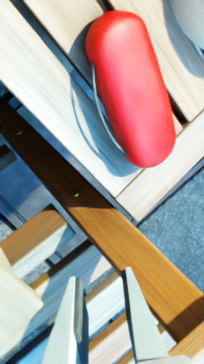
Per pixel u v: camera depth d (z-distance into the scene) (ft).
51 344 0.529
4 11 1.275
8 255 1.902
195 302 1.376
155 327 0.524
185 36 1.573
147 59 1.400
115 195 1.721
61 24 1.361
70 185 2.004
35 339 2.040
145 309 0.558
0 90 2.869
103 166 1.641
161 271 1.501
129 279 0.625
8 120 2.649
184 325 1.342
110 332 2.209
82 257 1.918
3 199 3.212
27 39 1.334
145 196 1.789
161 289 1.455
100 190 3.551
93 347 2.194
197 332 1.252
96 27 1.335
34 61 1.369
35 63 1.373
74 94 1.473
